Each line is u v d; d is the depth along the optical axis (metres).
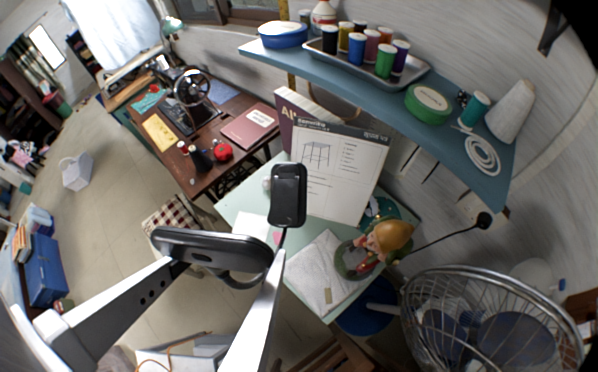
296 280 0.551
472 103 0.161
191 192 0.667
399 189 0.581
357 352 0.365
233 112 0.798
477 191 0.174
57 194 1.943
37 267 1.139
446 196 0.432
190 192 0.667
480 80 0.189
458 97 0.210
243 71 0.762
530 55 0.074
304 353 1.025
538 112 0.118
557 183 0.128
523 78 0.112
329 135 0.432
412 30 0.224
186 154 0.736
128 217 1.581
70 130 2.600
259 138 0.701
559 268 0.143
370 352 0.961
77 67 2.549
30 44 1.285
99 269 1.418
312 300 0.522
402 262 0.867
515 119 0.138
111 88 1.046
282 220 0.234
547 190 0.157
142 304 0.076
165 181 1.668
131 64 0.929
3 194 2.151
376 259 0.358
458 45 0.178
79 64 2.537
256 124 0.731
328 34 0.235
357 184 0.489
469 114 0.173
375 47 0.234
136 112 0.945
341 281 0.531
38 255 1.212
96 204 1.715
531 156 0.170
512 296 0.164
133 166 1.820
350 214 0.562
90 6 0.472
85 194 1.809
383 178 0.612
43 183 2.160
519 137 0.179
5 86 1.287
